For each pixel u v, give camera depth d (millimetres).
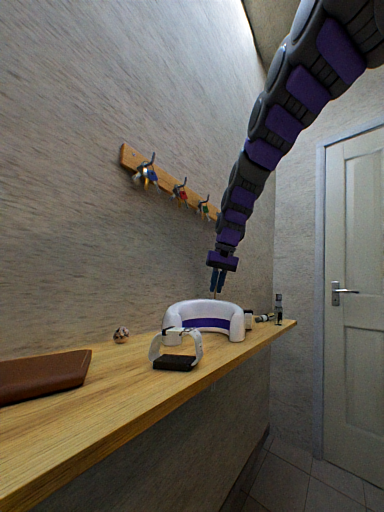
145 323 412
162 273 451
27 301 256
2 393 149
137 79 394
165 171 458
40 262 267
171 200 442
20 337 251
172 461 479
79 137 307
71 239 298
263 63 1037
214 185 636
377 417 848
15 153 246
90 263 321
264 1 817
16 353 248
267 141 339
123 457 371
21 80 251
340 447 913
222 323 433
